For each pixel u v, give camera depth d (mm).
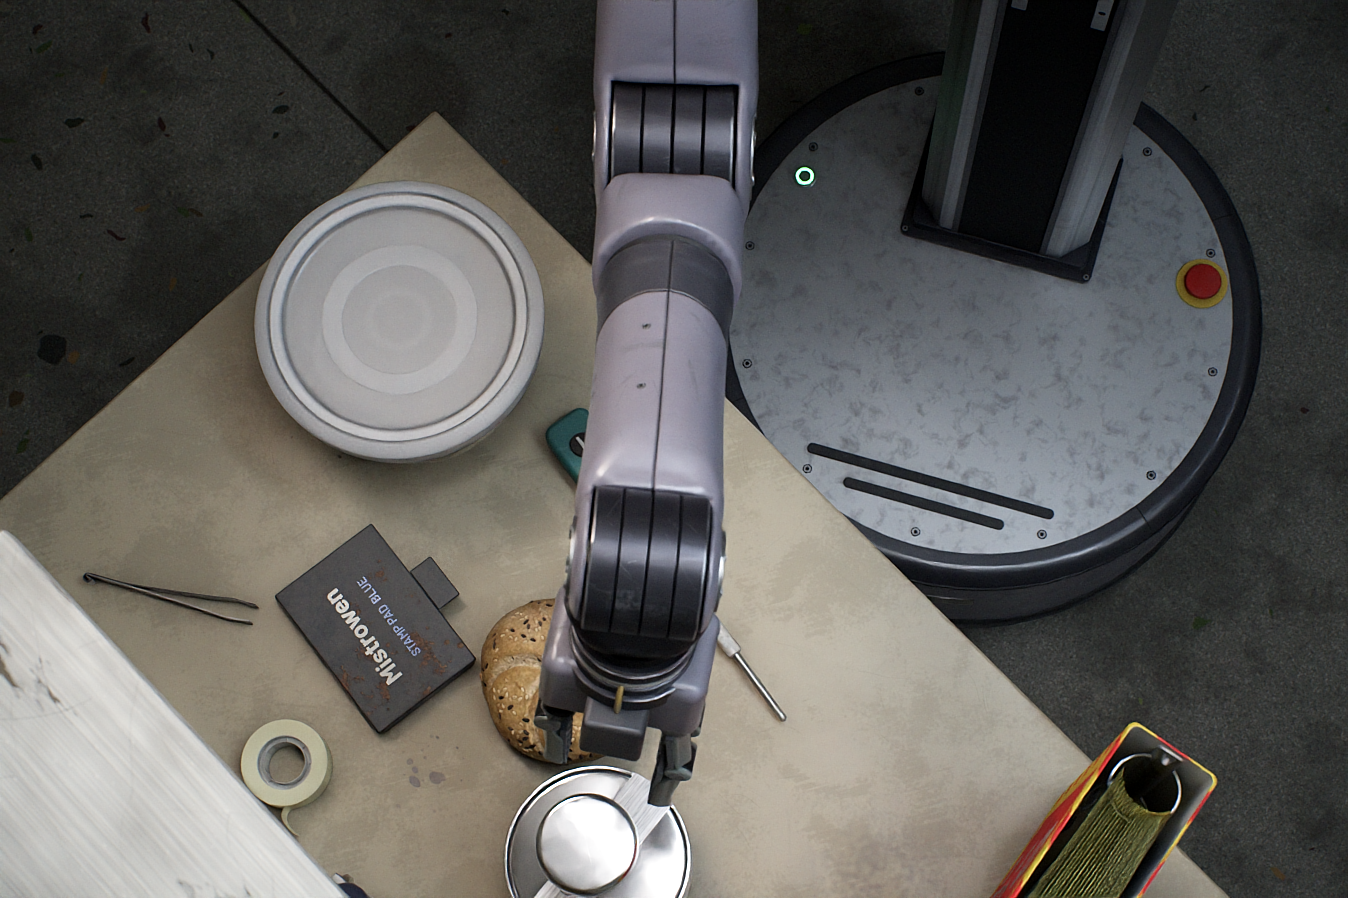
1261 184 2631
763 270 2354
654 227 1316
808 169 2372
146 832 1128
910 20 2681
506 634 1587
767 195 2370
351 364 1559
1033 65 1944
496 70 2682
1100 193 2197
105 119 2682
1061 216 2227
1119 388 2320
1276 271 2610
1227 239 2349
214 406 1671
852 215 2363
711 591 1162
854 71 2671
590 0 2696
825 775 1607
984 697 1615
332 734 1621
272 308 1564
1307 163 2635
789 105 2664
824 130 2382
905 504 2301
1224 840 2485
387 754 1617
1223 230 2351
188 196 2661
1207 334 2328
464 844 1604
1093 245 2343
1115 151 2100
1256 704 2513
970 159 2158
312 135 2672
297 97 2682
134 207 2660
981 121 2076
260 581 1644
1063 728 2513
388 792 1612
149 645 1637
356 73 2686
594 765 1612
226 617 1629
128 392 1675
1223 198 2362
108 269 2646
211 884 1122
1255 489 2561
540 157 2659
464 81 2680
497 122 2669
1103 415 2314
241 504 1656
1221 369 2321
